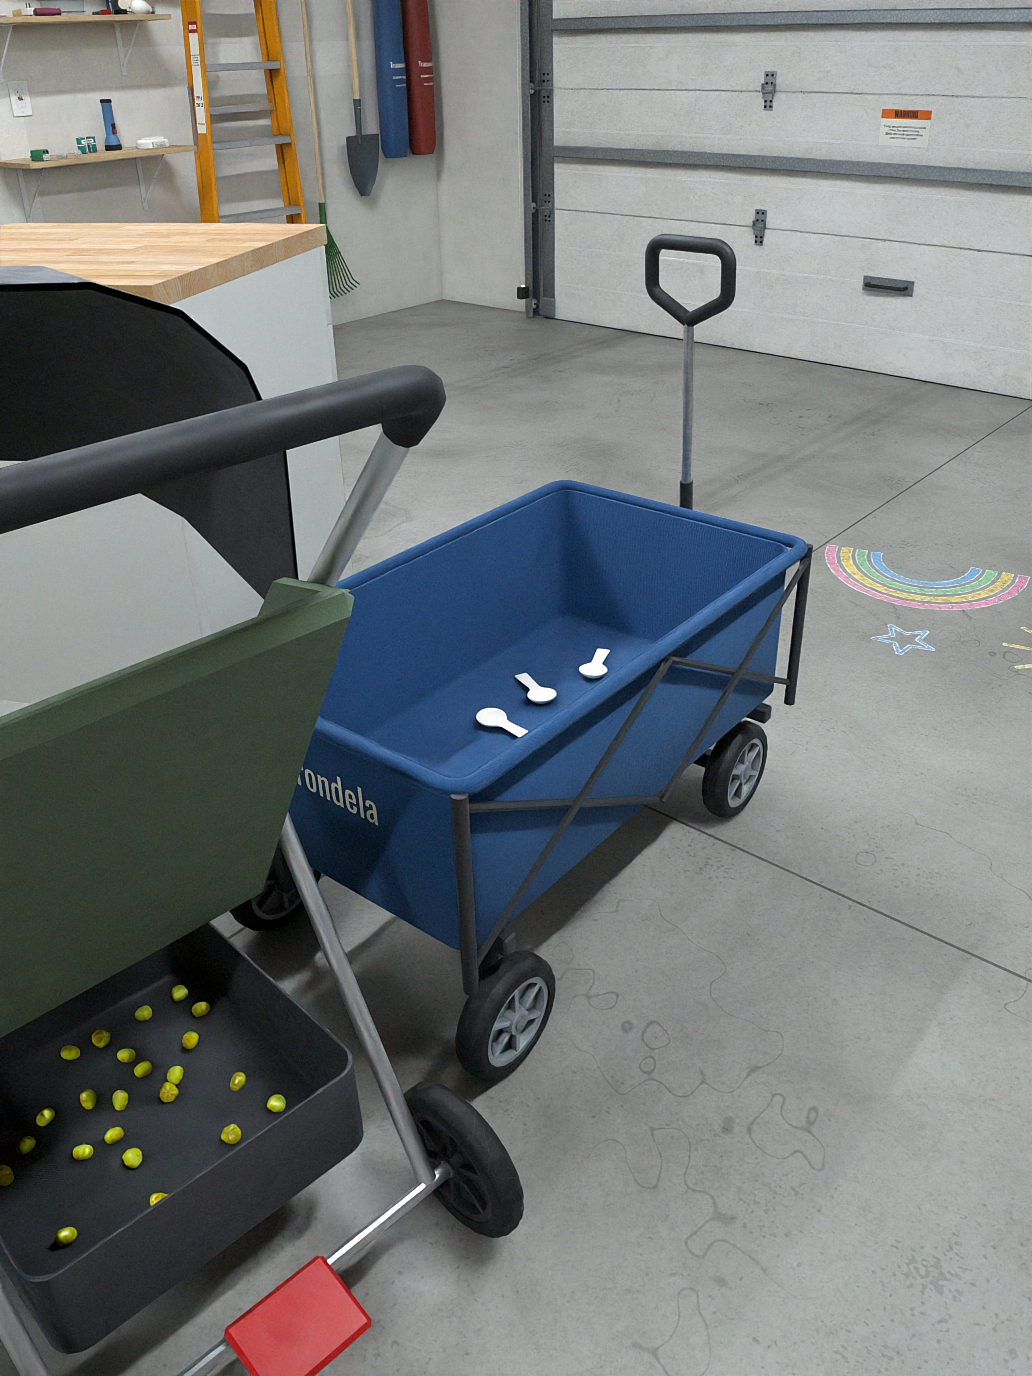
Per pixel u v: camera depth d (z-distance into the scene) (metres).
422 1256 1.293
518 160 5.451
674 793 2.086
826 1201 1.343
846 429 3.984
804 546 1.786
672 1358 1.182
